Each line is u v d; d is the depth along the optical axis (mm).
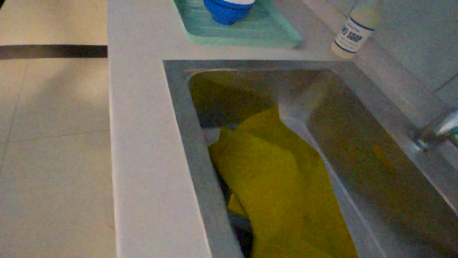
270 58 418
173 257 181
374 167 404
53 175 968
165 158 234
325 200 435
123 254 173
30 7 1125
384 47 489
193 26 403
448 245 310
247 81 398
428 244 336
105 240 874
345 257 377
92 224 895
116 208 193
